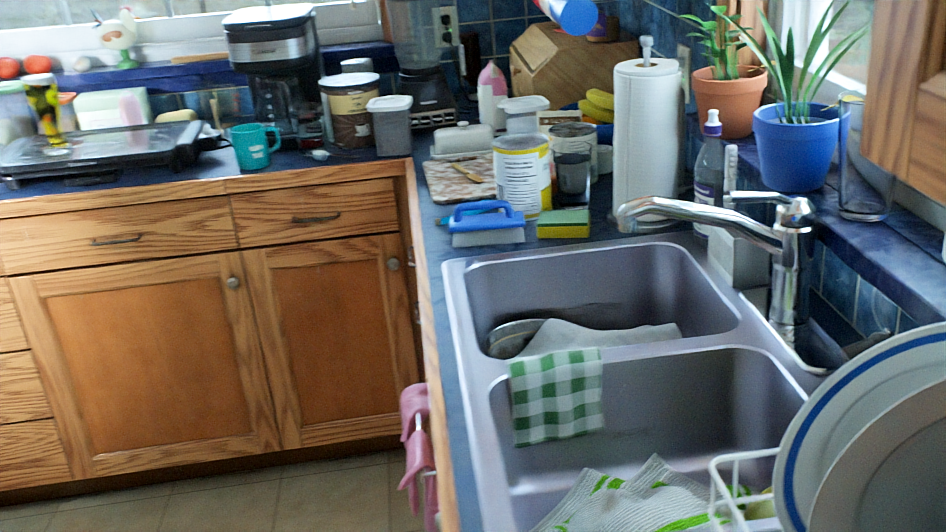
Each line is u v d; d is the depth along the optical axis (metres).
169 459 2.481
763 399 1.277
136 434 2.448
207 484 2.586
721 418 1.317
